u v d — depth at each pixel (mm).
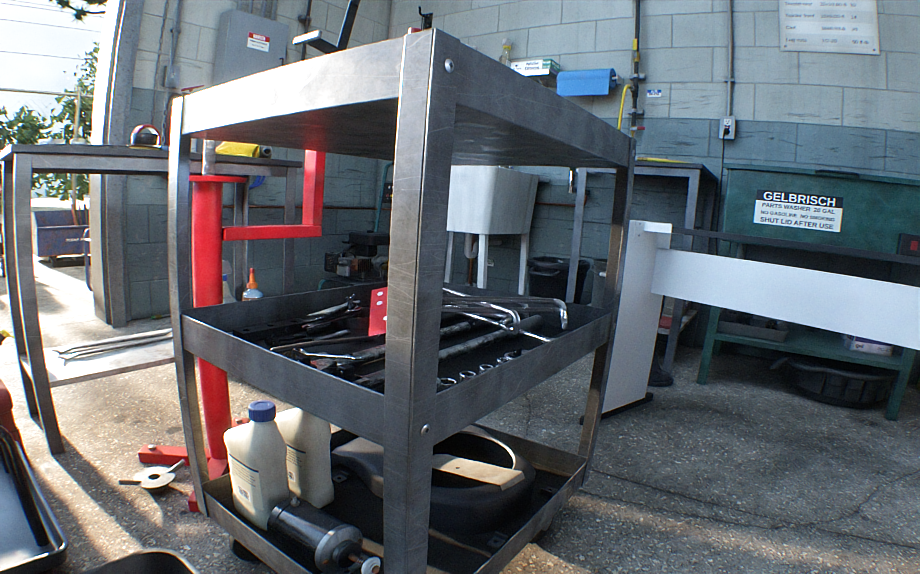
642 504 951
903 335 852
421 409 381
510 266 2818
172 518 780
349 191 3138
